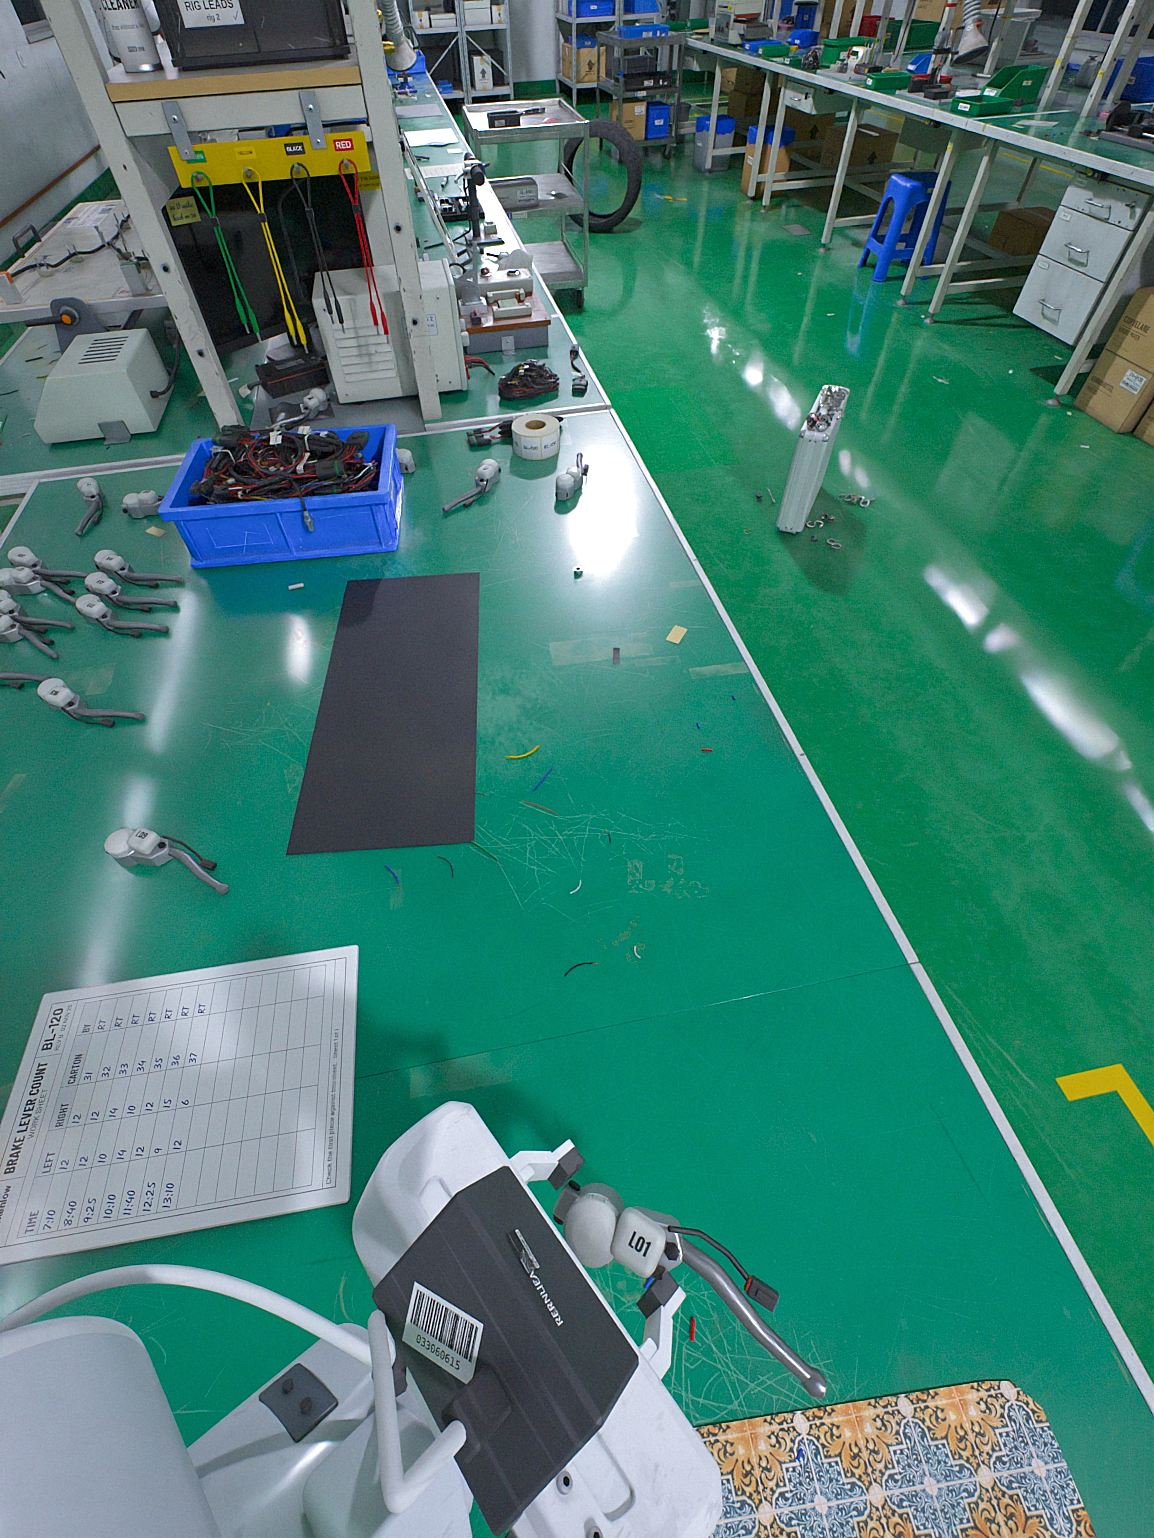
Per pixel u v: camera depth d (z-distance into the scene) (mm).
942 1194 511
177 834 745
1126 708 1856
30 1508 134
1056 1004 1363
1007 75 3311
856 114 3952
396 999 620
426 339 1253
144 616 993
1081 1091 1262
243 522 1011
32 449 1346
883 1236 496
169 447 1330
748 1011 602
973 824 1638
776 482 2667
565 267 3957
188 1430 444
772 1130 542
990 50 4089
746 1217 506
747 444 2869
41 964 654
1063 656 1993
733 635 920
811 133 6145
